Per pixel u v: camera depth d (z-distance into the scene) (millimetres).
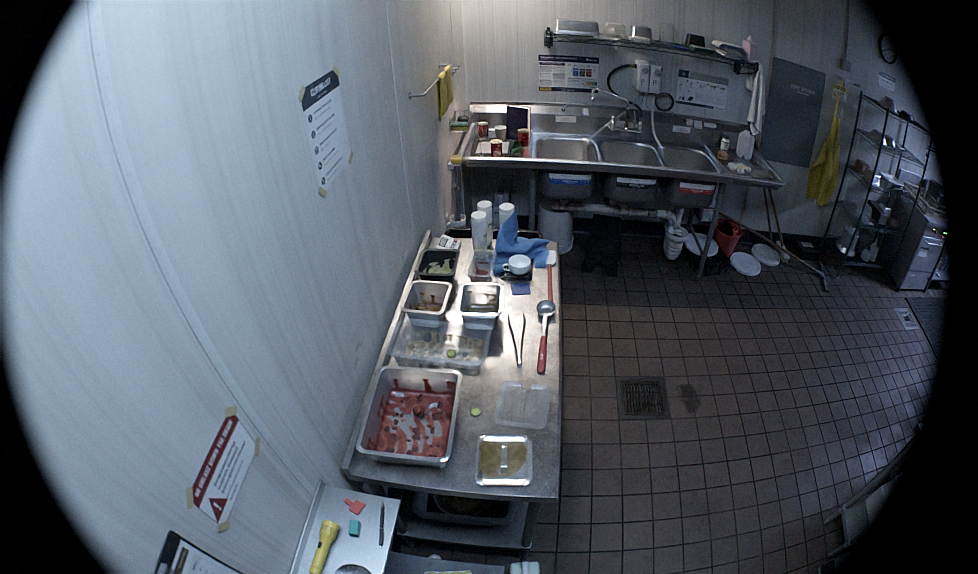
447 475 1153
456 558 1671
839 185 2897
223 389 672
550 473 1138
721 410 2175
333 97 1055
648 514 1753
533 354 1505
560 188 2838
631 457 2036
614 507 1818
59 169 308
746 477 1790
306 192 975
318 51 936
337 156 1122
